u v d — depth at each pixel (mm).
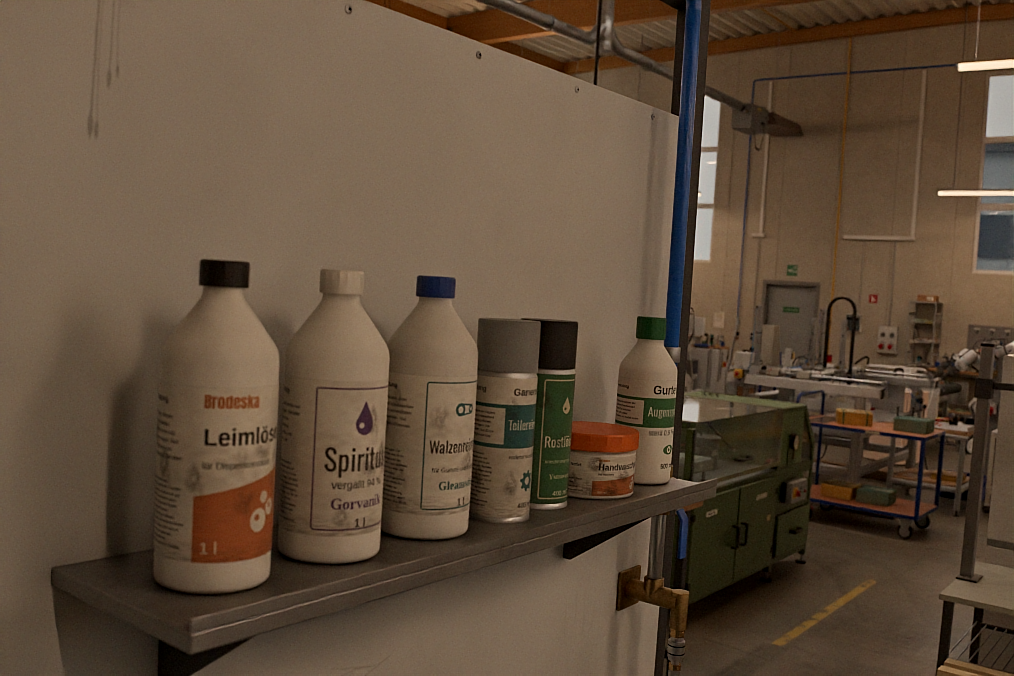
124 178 767
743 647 4794
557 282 1254
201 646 635
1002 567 3524
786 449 6023
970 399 15328
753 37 17395
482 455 982
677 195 1397
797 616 5317
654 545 1425
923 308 15767
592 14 15238
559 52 19302
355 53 949
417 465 888
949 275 15511
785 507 6085
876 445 9769
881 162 16162
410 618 1083
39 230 716
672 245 1404
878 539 7206
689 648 4741
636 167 1386
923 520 7608
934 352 15666
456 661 1154
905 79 15898
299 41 893
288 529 806
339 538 799
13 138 695
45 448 734
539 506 1053
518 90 1157
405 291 1033
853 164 16453
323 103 923
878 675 4507
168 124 794
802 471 6274
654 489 1198
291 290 912
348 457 796
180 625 642
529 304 1210
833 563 6462
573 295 1286
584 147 1277
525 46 18877
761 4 13548
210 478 698
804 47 16957
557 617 1321
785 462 6023
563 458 1060
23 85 697
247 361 704
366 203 978
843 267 16581
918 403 9370
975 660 3573
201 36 811
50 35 709
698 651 4707
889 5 15636
